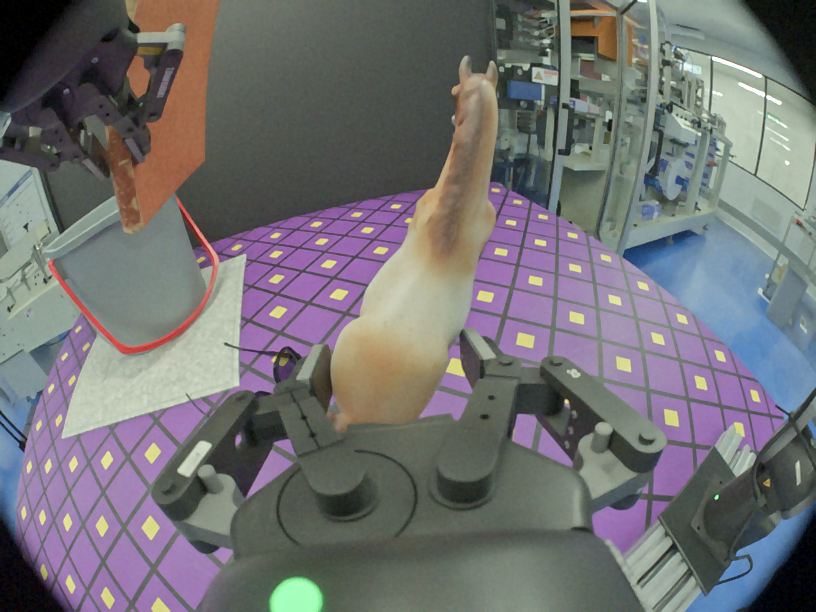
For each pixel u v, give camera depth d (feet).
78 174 1.449
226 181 2.280
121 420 1.052
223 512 0.186
